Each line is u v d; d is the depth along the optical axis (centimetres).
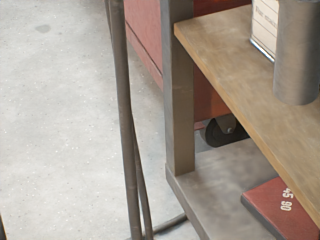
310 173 66.7
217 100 110.9
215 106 111.5
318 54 51.0
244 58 80.2
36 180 120.8
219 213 95.6
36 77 141.8
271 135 70.7
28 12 159.5
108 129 129.7
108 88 138.5
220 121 119.6
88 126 130.5
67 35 152.3
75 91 138.2
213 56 80.7
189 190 98.8
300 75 51.6
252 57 80.3
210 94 109.7
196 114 111.0
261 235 92.6
